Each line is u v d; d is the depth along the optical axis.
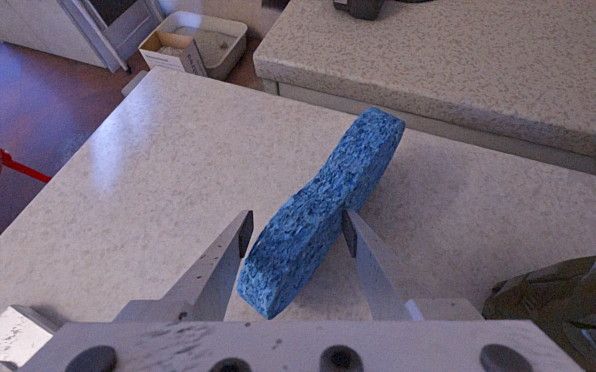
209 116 0.287
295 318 0.195
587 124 0.241
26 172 1.073
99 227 0.235
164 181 0.253
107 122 0.290
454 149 0.253
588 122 0.242
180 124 0.284
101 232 0.232
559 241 0.210
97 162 0.266
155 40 1.302
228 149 0.266
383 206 0.231
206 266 0.094
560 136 0.252
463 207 0.227
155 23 1.704
